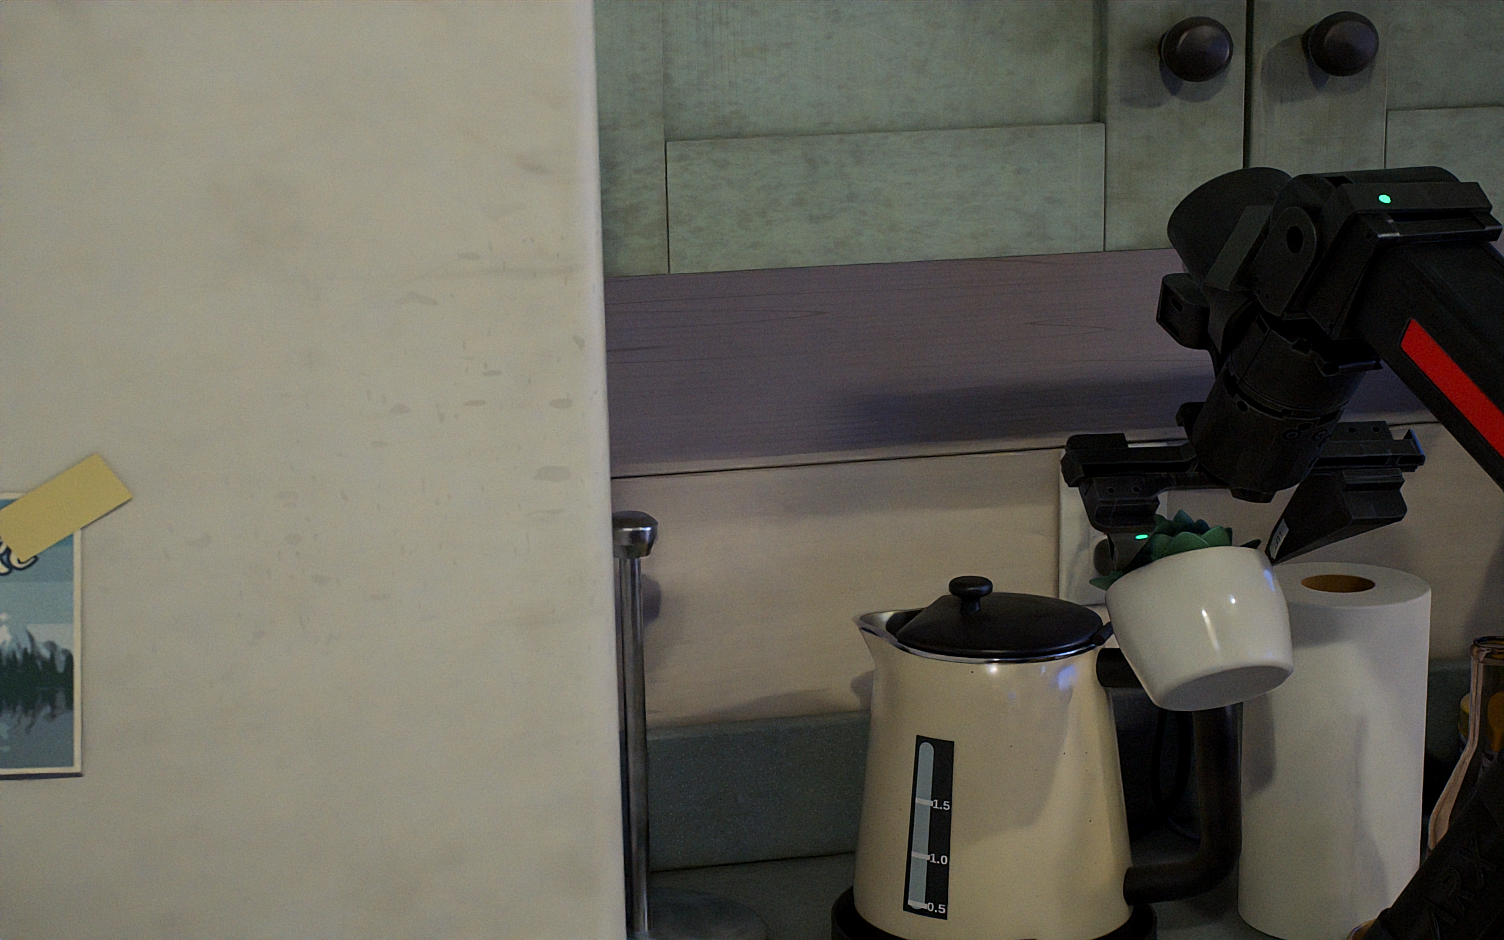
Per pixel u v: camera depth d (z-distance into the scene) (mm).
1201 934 1551
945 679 1446
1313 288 1118
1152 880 1483
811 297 1619
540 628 829
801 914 1593
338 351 795
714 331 1611
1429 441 1732
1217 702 1317
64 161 765
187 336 784
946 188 1283
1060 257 1647
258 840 825
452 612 821
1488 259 1076
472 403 807
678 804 1656
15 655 794
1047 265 1647
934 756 1453
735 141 1256
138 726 809
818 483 1650
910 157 1276
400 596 817
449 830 838
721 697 1669
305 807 826
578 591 828
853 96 1271
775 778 1665
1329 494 1276
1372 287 1085
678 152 1251
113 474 787
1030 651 1436
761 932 1539
